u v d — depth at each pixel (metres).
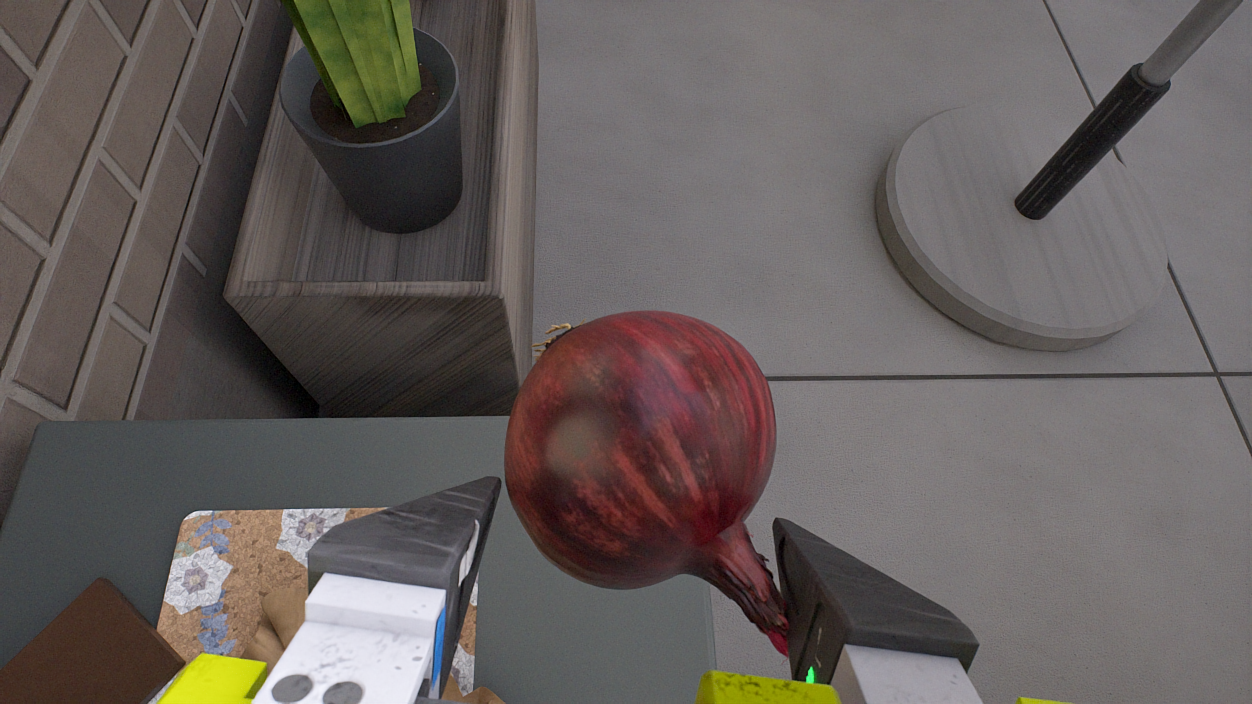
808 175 1.285
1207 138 1.417
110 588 0.394
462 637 0.407
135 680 0.374
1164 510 1.042
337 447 0.457
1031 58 1.484
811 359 1.113
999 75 1.451
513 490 0.168
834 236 1.226
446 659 0.136
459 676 0.398
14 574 0.407
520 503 0.166
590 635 0.417
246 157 0.796
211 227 0.717
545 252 1.166
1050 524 1.019
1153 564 1.003
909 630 0.129
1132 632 0.957
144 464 0.442
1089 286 1.133
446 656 0.135
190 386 0.676
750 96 1.366
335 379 0.790
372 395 0.836
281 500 0.439
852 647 0.128
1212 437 1.104
